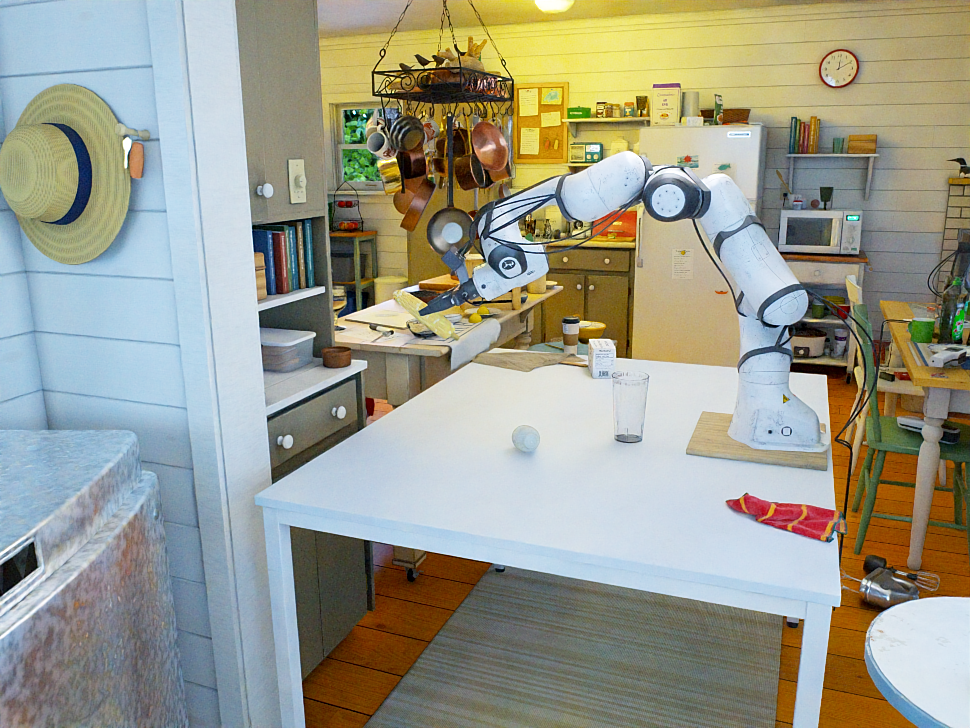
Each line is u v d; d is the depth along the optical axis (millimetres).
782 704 2252
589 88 6027
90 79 1620
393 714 2222
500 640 2561
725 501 1550
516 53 6169
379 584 2916
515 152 6333
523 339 3838
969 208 5272
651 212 1699
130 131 1555
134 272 1693
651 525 1464
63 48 1627
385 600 2809
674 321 5450
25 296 1818
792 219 5303
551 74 6111
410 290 3517
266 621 1906
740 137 5029
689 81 5757
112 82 1601
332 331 2398
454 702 2269
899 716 2194
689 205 1680
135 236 1670
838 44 5356
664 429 1974
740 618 2666
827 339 5507
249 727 1884
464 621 2668
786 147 5621
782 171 5667
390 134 2901
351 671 2420
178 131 1546
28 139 1551
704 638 2558
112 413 1813
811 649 1270
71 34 1611
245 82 1911
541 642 2548
